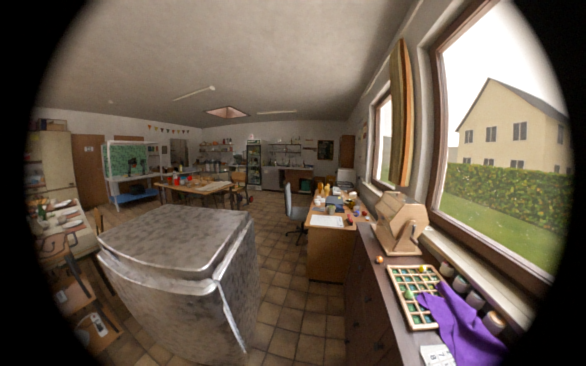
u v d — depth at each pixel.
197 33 0.884
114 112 2.099
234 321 0.468
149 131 3.454
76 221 0.529
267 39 1.122
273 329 0.766
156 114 2.979
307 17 0.849
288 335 0.727
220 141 5.513
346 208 1.572
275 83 2.148
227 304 0.443
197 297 0.335
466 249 0.408
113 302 0.531
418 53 0.651
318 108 3.443
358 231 0.893
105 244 0.307
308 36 1.085
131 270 0.311
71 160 1.245
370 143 2.044
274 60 1.504
